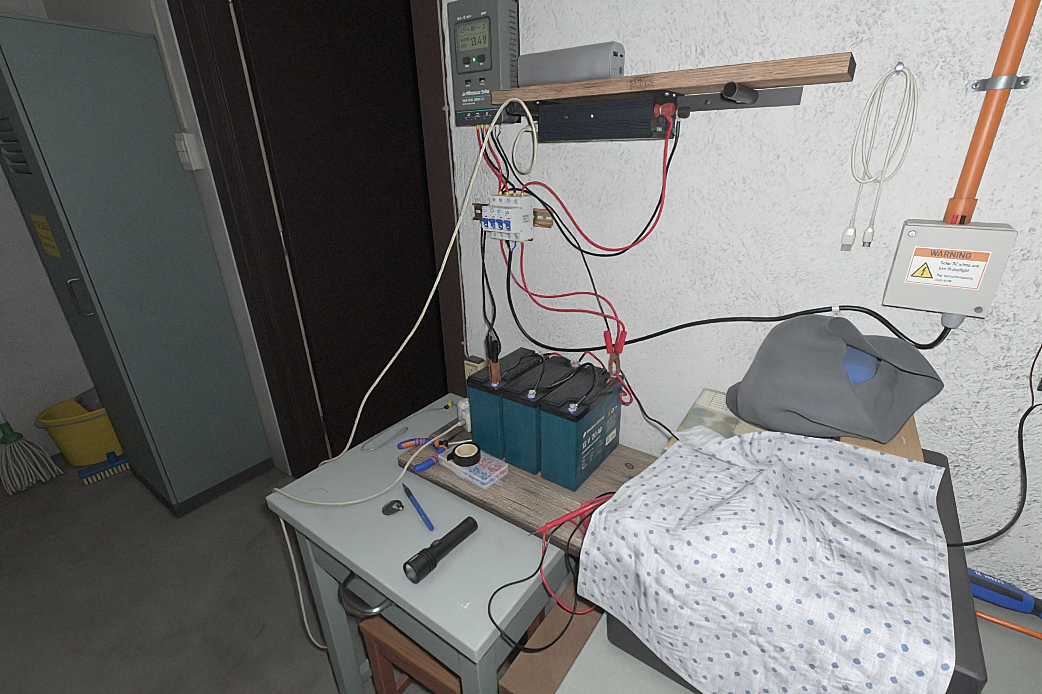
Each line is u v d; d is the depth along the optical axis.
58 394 2.284
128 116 1.522
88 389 2.373
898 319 0.645
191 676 1.318
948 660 0.384
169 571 1.653
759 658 0.465
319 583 0.951
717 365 0.814
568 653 0.695
